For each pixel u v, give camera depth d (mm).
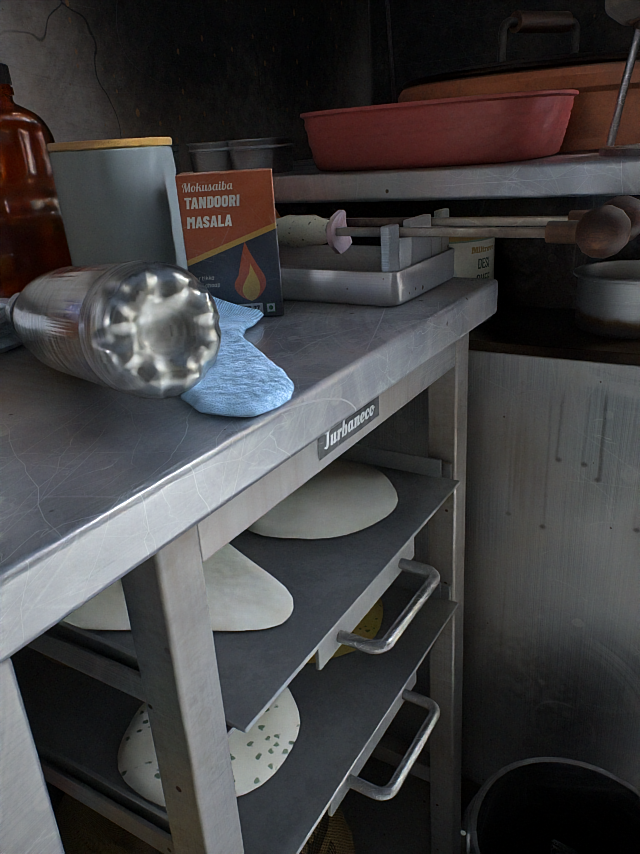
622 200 546
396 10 1525
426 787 1098
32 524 274
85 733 622
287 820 530
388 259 568
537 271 848
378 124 709
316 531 618
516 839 869
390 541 602
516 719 904
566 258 825
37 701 663
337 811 853
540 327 774
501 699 905
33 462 331
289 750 585
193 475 323
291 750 589
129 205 549
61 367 403
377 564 571
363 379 456
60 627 495
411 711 1001
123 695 661
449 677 815
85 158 533
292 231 628
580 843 867
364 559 579
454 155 689
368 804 1077
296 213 996
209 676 393
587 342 709
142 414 382
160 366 334
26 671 702
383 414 543
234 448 347
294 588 548
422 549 884
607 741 843
